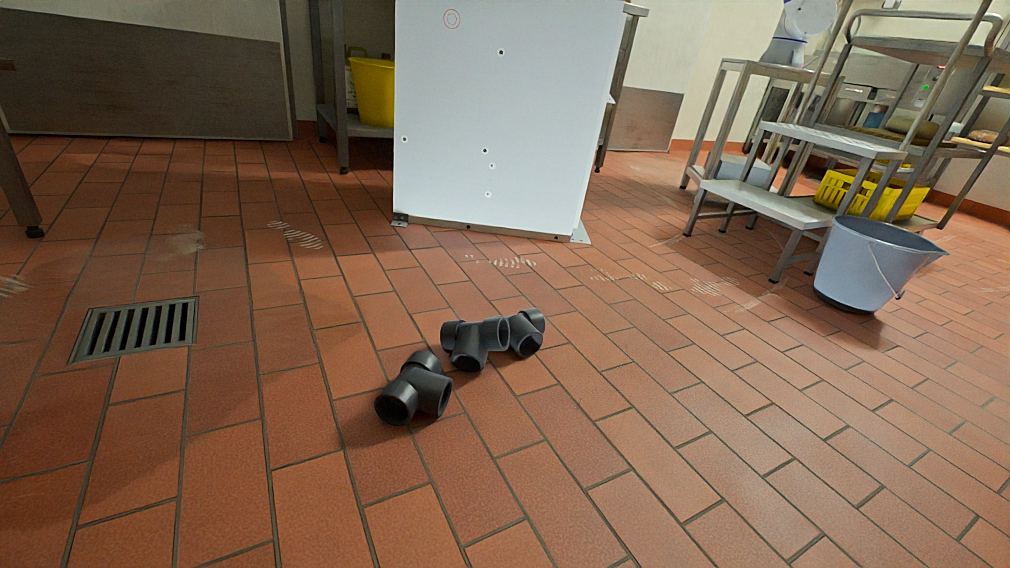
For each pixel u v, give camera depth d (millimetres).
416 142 1490
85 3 1702
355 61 1872
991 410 1151
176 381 830
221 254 1244
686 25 3140
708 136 3976
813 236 1942
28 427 705
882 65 3151
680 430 918
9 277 1018
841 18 1746
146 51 1850
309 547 613
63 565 552
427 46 1349
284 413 804
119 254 1167
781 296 1567
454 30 1331
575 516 714
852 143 1604
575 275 1465
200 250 1245
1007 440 1053
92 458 677
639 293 1422
